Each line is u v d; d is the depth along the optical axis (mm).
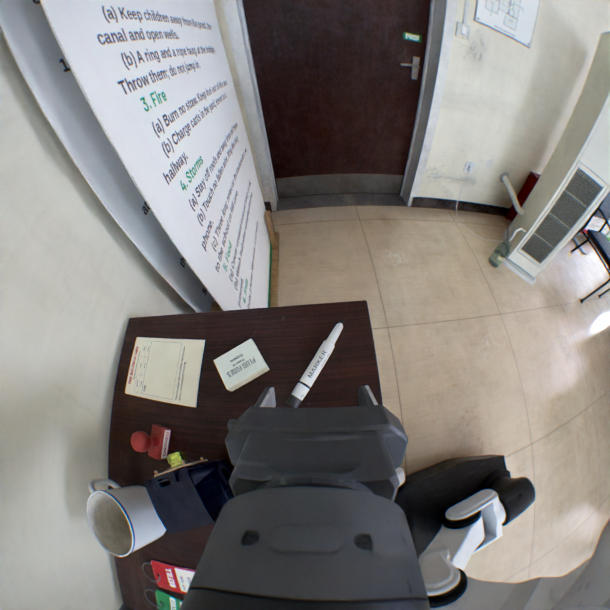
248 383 290
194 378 295
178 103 307
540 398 781
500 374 903
